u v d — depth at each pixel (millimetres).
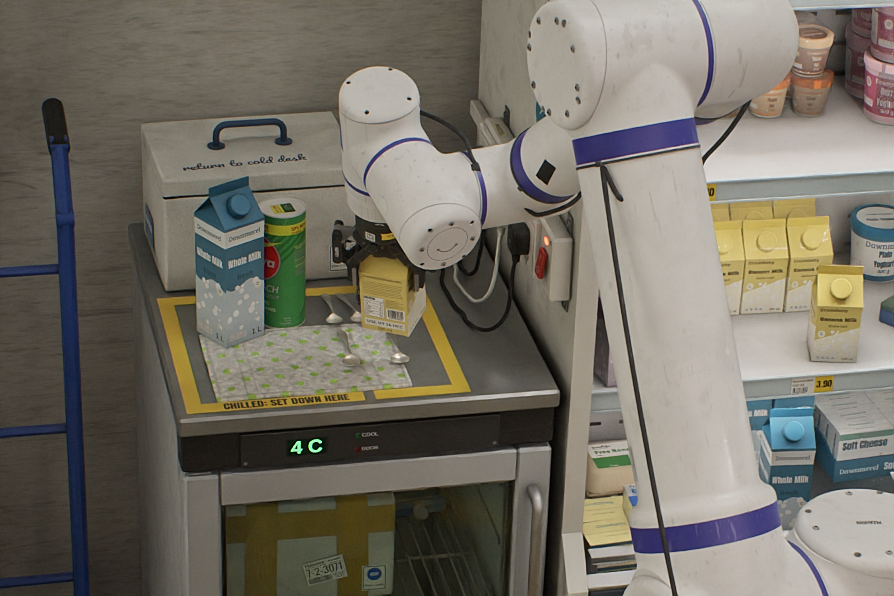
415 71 4041
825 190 3721
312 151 3818
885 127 3897
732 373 2697
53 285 4060
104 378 4164
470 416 3598
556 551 3776
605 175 2652
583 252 3515
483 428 3612
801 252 3989
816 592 2720
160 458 3810
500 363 3666
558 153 3073
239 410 3508
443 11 4004
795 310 4033
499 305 3820
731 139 3824
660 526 2640
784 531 3877
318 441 3552
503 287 3871
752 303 4010
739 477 2691
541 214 3227
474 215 3161
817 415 4258
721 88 2710
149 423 3938
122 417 4207
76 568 4046
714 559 2669
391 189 3174
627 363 2689
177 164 3751
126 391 4186
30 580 4060
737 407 2698
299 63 3984
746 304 4009
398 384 3586
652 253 2656
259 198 3758
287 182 3759
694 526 2666
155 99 3952
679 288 2661
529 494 3667
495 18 3882
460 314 3788
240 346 3653
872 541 2757
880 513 2807
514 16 3766
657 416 2677
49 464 4215
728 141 3817
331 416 3533
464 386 3601
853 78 3982
